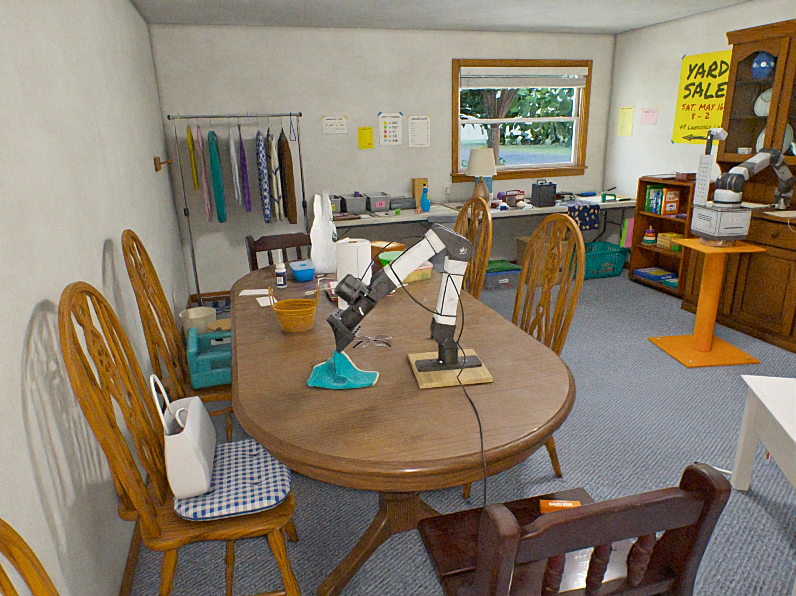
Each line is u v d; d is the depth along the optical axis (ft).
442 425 4.500
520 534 3.021
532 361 5.653
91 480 5.236
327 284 8.308
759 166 10.672
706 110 14.605
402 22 14.593
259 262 16.302
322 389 5.174
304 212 15.330
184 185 15.083
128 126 9.423
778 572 6.025
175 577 6.181
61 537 4.339
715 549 6.368
